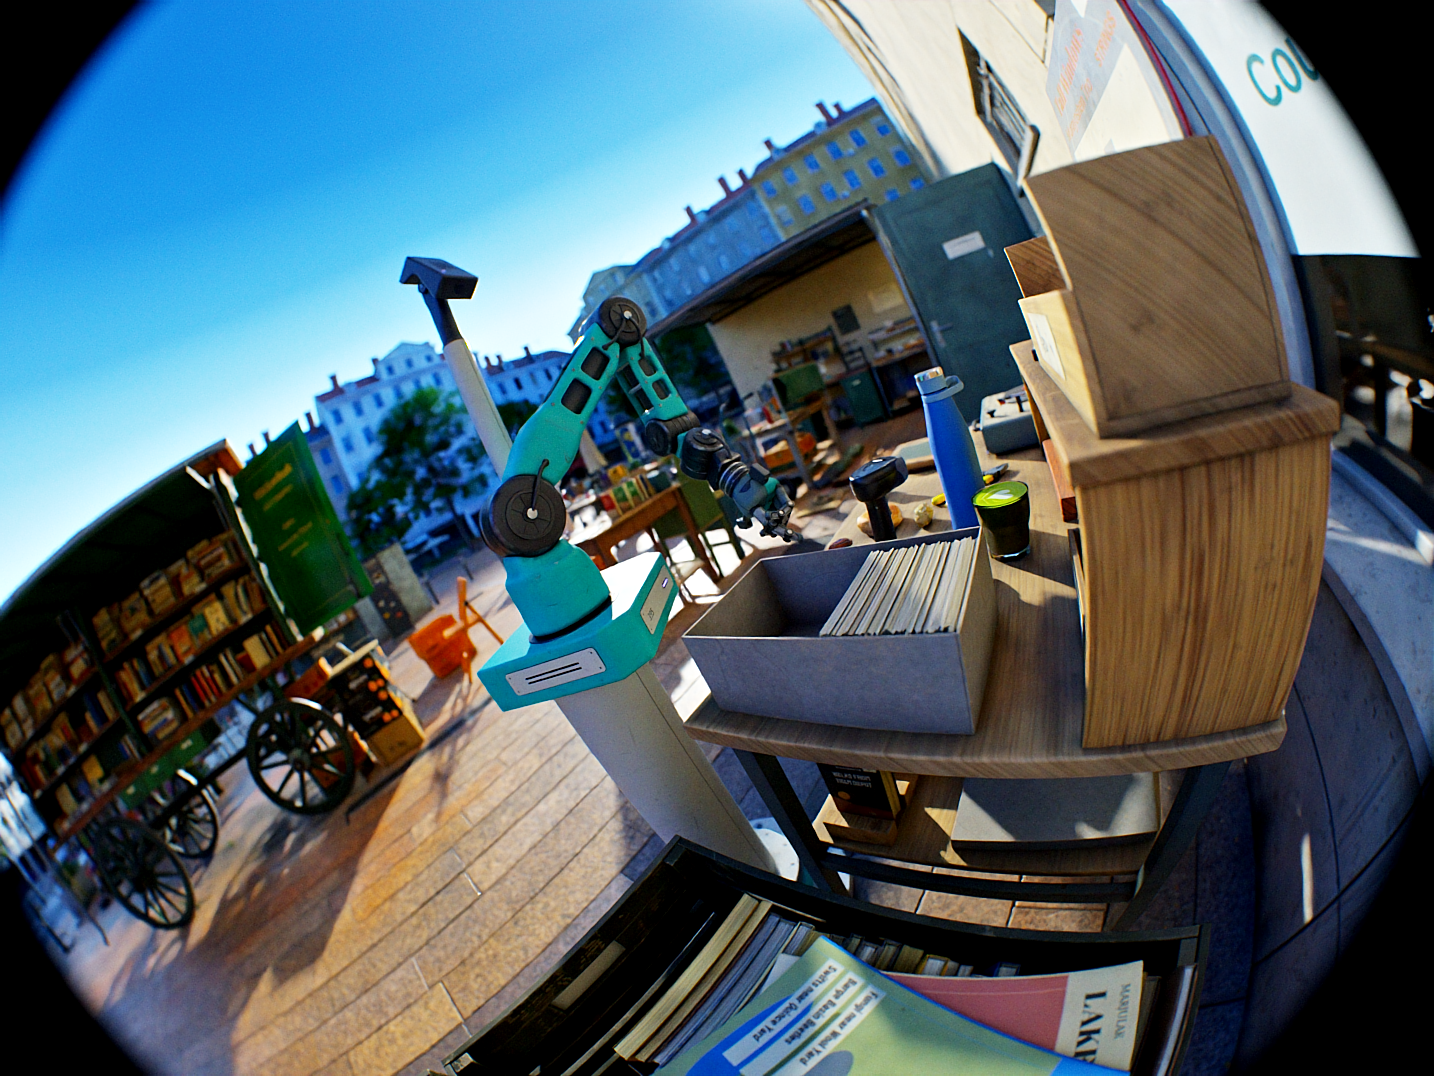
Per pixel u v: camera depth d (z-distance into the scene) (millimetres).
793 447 4366
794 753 428
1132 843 304
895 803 590
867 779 556
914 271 2706
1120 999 74
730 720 507
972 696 313
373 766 2488
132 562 1225
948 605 336
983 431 858
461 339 724
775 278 6466
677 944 425
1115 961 129
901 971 213
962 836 477
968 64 1059
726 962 281
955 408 573
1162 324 127
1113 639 198
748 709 498
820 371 6927
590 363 696
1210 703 153
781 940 283
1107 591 193
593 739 652
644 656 595
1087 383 171
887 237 2681
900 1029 146
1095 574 195
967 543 409
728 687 501
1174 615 164
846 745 387
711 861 427
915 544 472
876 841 563
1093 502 182
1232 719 139
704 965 277
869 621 376
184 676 1561
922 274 2681
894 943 244
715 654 484
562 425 646
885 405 6137
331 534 2282
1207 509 134
